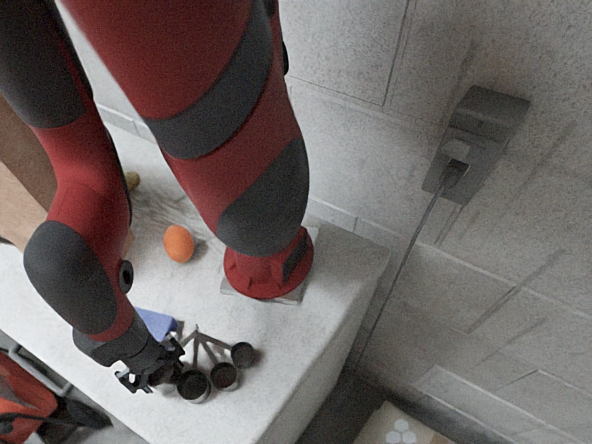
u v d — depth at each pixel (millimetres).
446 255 678
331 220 782
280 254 577
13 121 469
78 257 319
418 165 560
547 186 478
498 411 1036
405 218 660
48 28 240
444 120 486
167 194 762
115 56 169
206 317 686
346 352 1006
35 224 580
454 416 1237
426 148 531
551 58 377
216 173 236
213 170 233
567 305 615
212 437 636
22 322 773
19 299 788
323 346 633
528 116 429
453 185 485
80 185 335
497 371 883
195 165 231
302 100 585
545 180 474
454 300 763
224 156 223
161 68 170
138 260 744
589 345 654
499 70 410
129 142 813
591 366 692
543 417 929
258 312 666
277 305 661
